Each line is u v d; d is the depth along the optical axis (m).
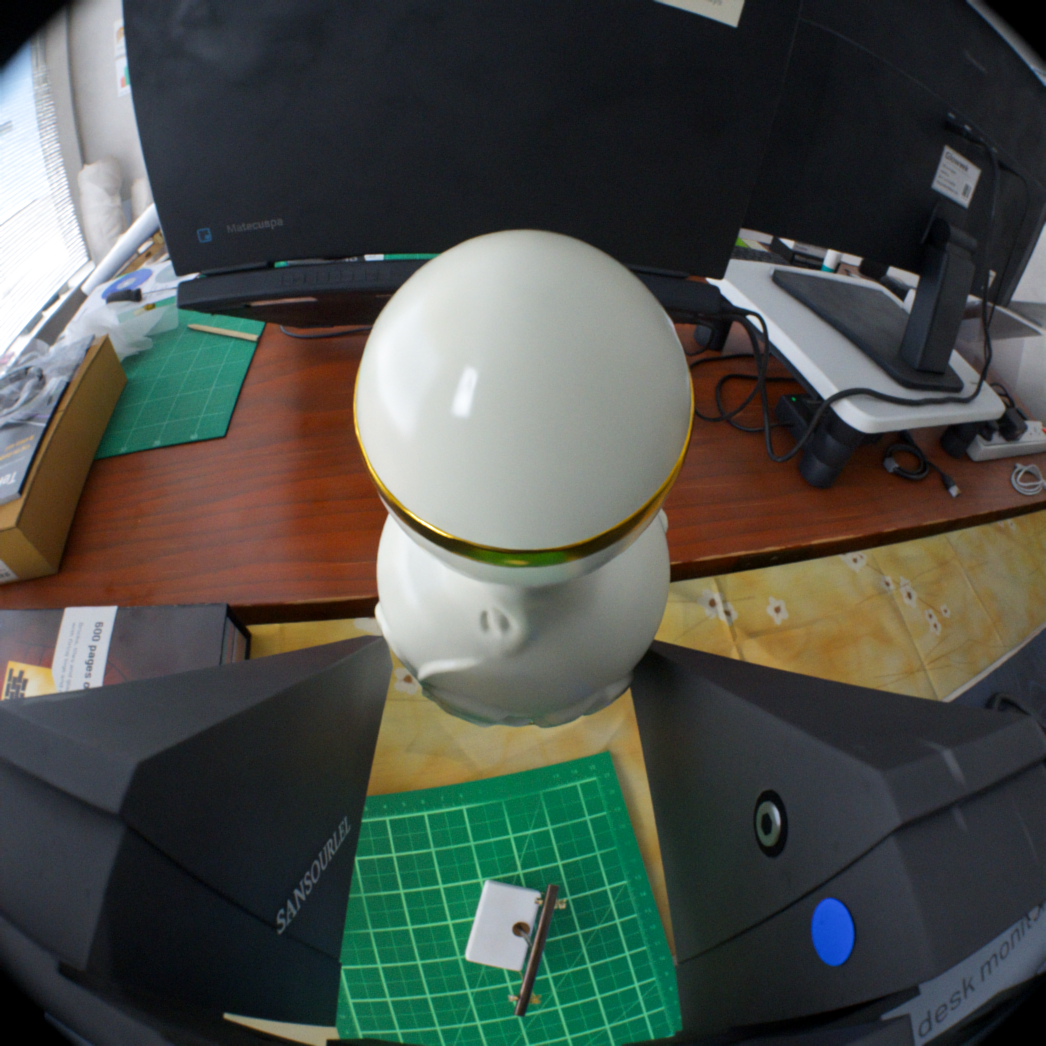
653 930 0.247
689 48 0.189
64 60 0.794
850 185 0.332
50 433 0.352
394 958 0.226
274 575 0.381
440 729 0.330
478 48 0.195
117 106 1.185
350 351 0.570
